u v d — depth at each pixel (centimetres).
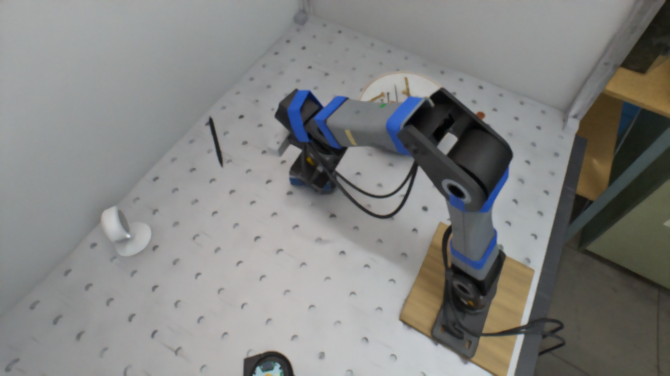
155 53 79.7
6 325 72.9
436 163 46.5
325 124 62.6
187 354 69.7
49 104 64.6
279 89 105.5
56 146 68.3
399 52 114.9
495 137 48.8
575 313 155.9
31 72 60.4
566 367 145.3
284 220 84.4
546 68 97.0
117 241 73.8
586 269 166.0
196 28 86.8
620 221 142.1
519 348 71.5
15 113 60.7
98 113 73.3
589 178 136.1
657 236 138.1
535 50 94.9
